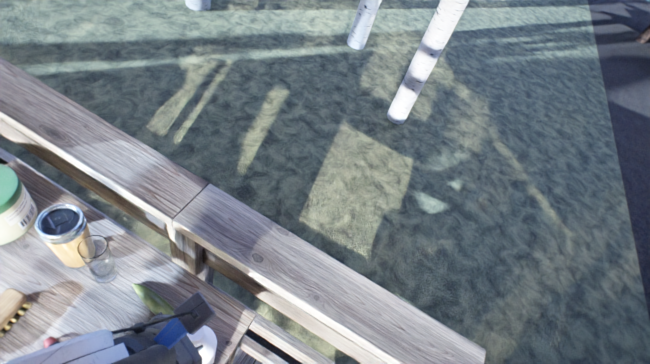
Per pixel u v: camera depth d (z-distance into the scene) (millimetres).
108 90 2305
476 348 802
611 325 2154
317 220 2087
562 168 3071
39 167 1851
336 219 2126
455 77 3601
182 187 869
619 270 2467
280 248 833
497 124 3248
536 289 2180
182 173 894
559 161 3127
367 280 839
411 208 2335
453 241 2250
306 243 859
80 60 2409
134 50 2613
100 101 2231
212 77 2646
